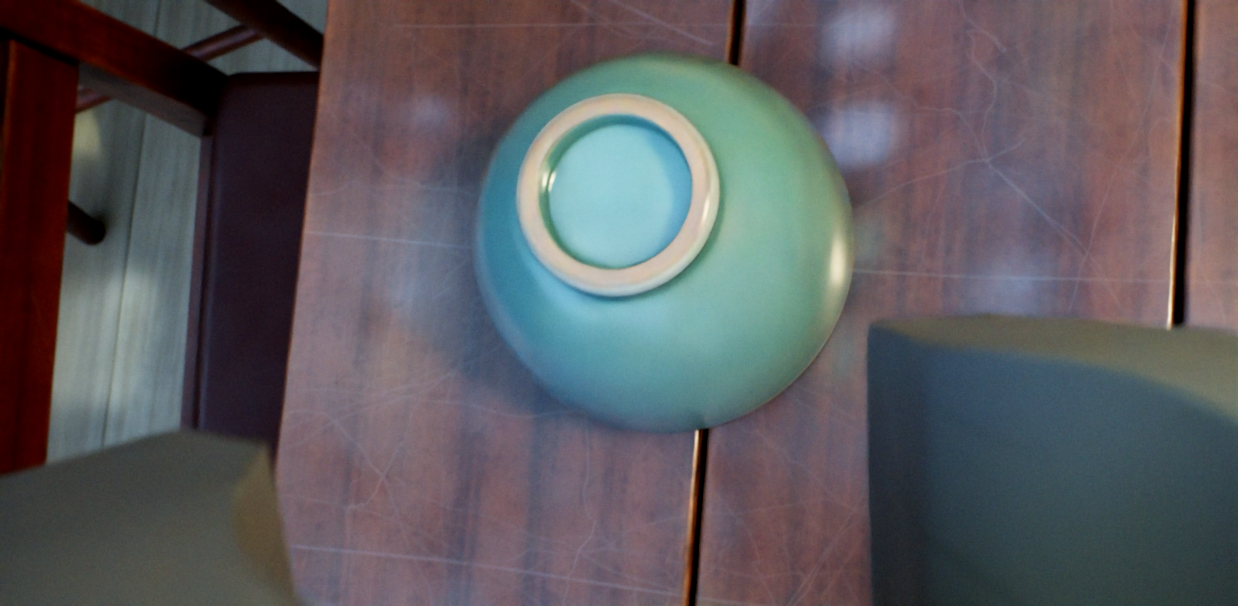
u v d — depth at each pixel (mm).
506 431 362
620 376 315
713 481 353
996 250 350
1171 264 344
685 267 291
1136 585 76
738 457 353
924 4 361
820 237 323
